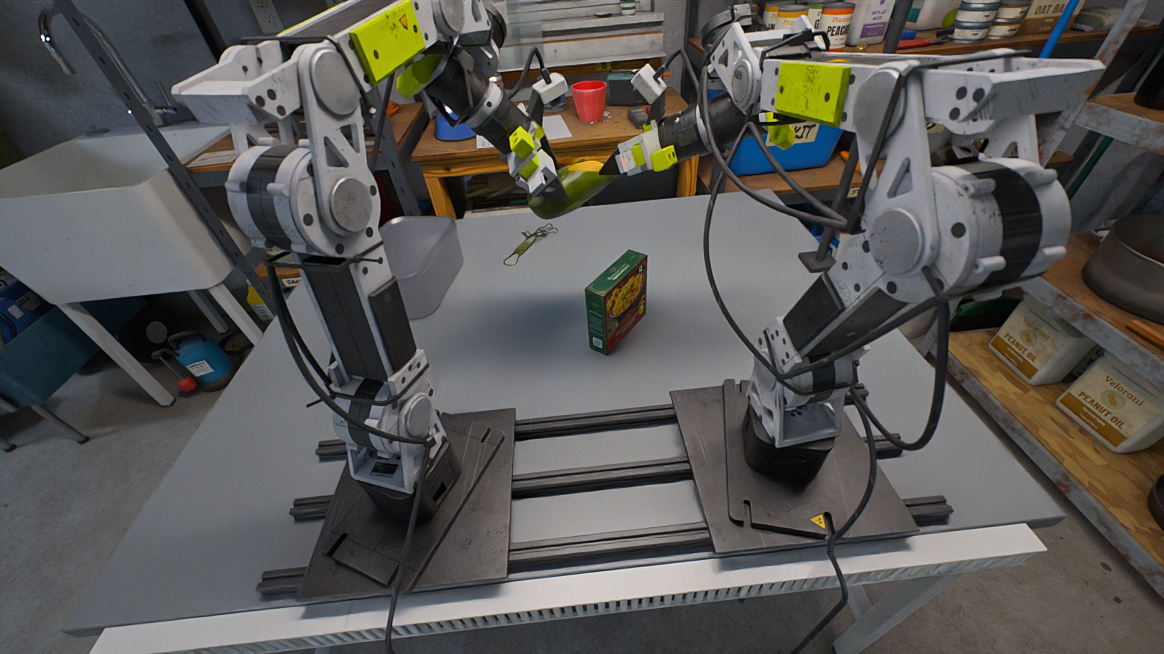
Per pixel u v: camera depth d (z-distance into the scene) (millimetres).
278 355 807
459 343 799
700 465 562
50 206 1145
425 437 475
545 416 666
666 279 903
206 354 1679
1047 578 1094
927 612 1058
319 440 660
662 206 1136
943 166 268
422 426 472
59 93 1493
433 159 1290
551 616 508
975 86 225
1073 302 1107
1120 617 1026
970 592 1082
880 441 581
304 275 388
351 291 383
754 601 1098
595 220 1104
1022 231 243
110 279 1311
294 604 497
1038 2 1178
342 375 451
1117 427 1178
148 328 1816
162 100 1532
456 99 508
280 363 791
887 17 1209
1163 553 1013
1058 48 1195
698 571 497
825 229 855
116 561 545
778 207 366
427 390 490
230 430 685
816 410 511
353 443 457
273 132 1393
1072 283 1158
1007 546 496
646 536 510
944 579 664
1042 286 1174
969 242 242
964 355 1488
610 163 586
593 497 567
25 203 1134
